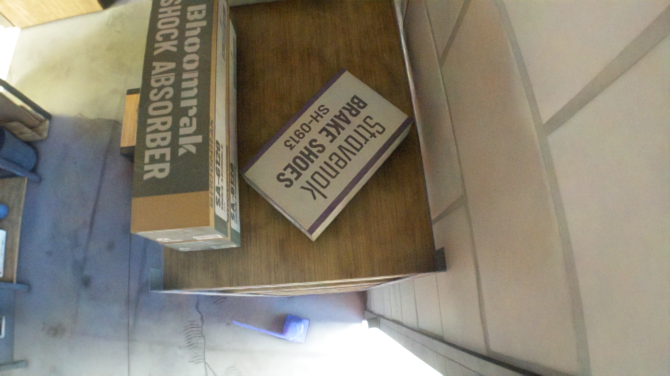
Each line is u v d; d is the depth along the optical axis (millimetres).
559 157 277
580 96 246
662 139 174
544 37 279
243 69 691
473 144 455
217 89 524
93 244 2309
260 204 617
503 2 340
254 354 2123
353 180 565
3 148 2138
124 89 2641
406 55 756
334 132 587
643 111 186
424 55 629
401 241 598
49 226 2342
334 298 2216
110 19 2844
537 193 316
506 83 355
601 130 225
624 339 207
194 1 533
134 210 440
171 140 467
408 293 925
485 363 414
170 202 443
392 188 623
